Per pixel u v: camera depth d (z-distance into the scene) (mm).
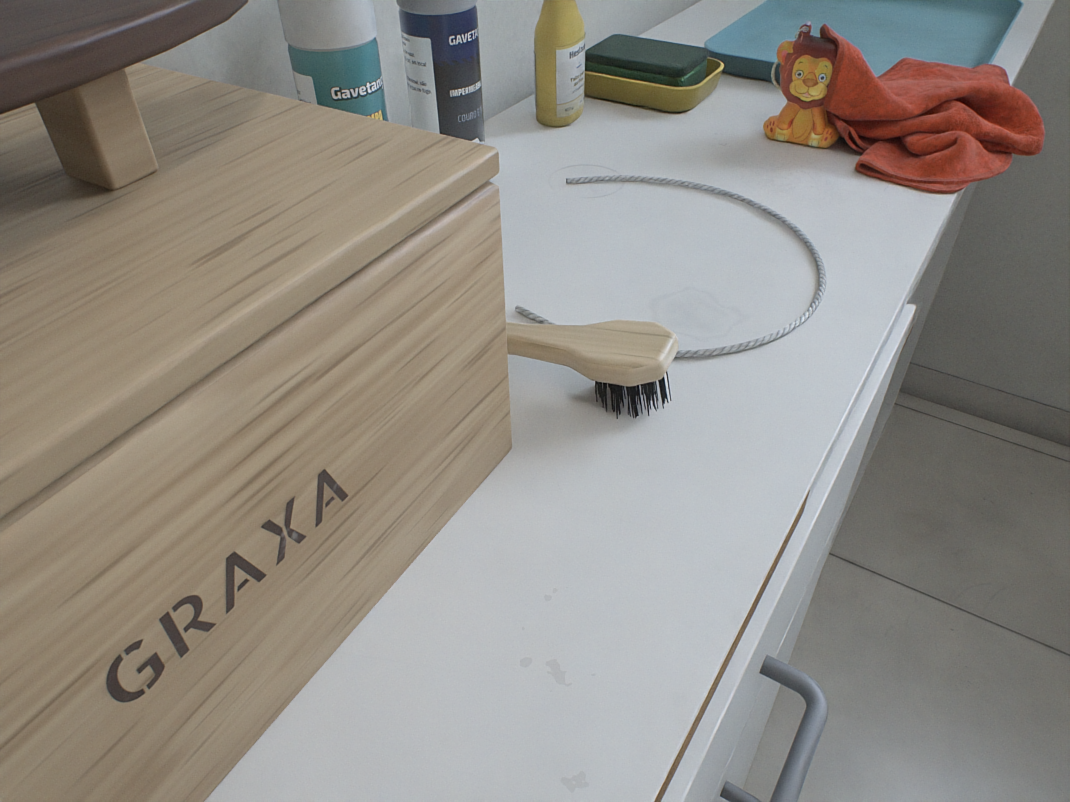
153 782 214
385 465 265
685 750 264
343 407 234
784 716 1090
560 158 595
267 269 203
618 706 261
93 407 162
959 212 1212
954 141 554
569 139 623
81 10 209
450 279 263
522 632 282
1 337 181
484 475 336
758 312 437
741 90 706
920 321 1344
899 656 1160
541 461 348
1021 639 1181
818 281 461
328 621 265
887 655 1161
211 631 215
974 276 1419
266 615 234
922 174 557
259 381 200
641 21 874
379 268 229
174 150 261
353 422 241
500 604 291
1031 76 1206
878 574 1272
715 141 619
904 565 1286
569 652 276
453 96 491
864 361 402
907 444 1504
